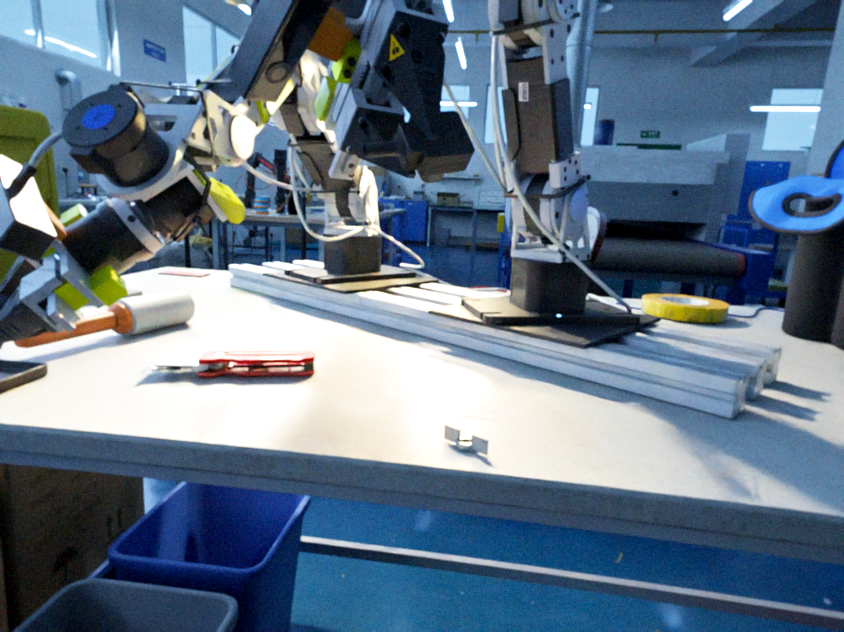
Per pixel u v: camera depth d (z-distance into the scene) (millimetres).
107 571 1327
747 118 10745
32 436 464
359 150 419
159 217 515
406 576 1546
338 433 474
